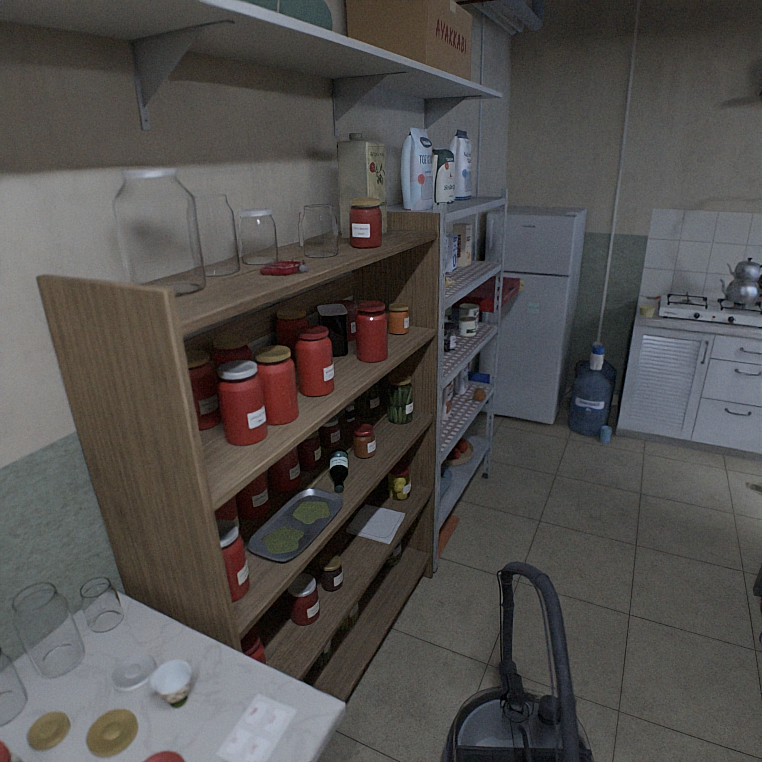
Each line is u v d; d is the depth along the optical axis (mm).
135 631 1090
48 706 926
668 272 3523
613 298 3747
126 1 783
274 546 1376
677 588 2289
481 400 2718
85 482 1123
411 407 1988
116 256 1107
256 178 1458
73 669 1001
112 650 1045
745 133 3046
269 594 1226
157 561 1123
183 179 1232
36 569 1045
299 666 1433
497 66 3231
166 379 880
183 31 977
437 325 1932
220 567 1030
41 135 921
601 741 1681
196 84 1215
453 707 1819
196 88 1217
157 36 1003
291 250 1488
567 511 2830
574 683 1887
